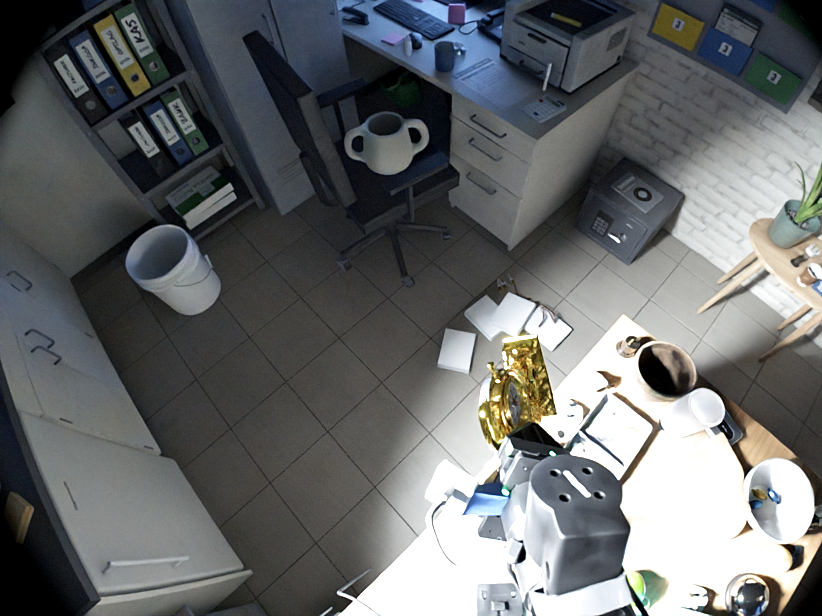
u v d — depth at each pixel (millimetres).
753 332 1874
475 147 1692
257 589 1436
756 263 1538
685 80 1580
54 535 723
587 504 246
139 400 1778
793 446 1619
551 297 1983
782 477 684
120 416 1466
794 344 1839
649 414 781
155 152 1660
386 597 648
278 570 1468
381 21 1838
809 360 1798
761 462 666
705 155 1727
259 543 1512
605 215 1938
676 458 738
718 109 1554
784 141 1426
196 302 1908
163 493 1327
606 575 238
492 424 405
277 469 1642
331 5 1607
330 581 1452
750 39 1260
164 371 1842
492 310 1913
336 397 1776
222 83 1512
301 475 1630
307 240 2168
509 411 436
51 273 1777
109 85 1352
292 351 1879
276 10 1463
